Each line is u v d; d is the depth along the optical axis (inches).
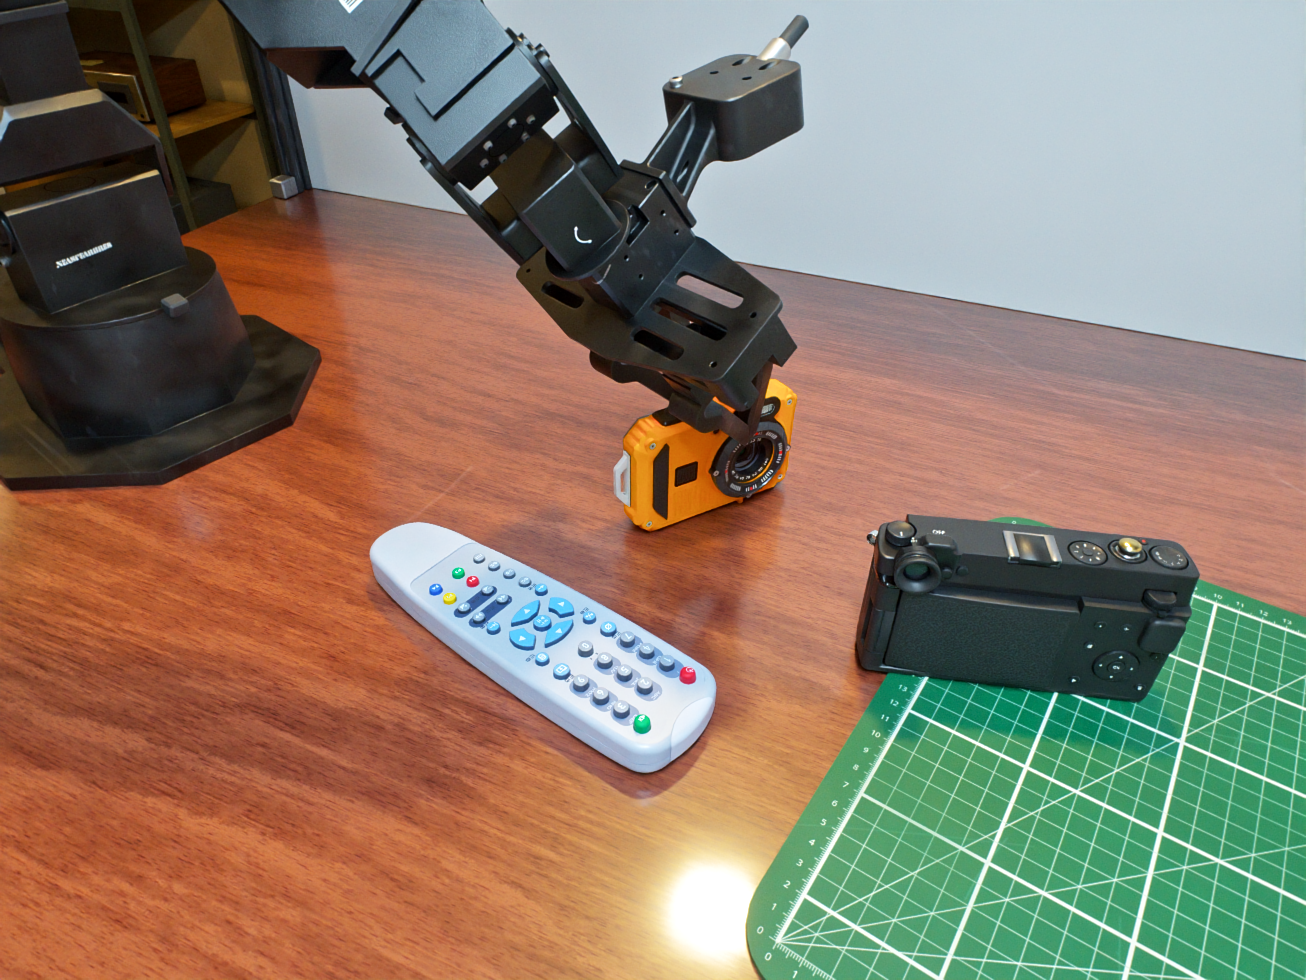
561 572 17.57
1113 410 22.66
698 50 26.86
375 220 33.26
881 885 12.28
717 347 13.24
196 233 32.07
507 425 21.89
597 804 13.40
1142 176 23.96
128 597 16.92
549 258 14.11
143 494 19.53
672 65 27.43
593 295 14.82
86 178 19.86
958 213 26.44
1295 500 19.64
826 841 12.81
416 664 15.62
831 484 20.01
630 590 17.17
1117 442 21.47
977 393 23.30
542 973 11.41
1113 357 24.95
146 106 99.80
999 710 14.74
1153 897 12.17
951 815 13.16
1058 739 14.28
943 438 21.56
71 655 15.73
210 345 21.02
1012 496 19.69
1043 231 25.76
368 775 13.78
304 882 12.38
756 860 12.69
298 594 17.02
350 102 33.08
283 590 17.11
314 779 13.72
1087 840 12.85
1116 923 11.88
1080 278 26.07
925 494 19.73
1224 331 25.29
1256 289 24.36
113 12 109.18
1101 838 12.88
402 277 29.06
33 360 19.54
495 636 15.05
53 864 12.57
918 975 11.32
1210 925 11.86
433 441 21.30
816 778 13.79
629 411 22.46
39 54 17.54
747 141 13.88
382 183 34.59
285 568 17.61
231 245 31.18
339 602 16.85
